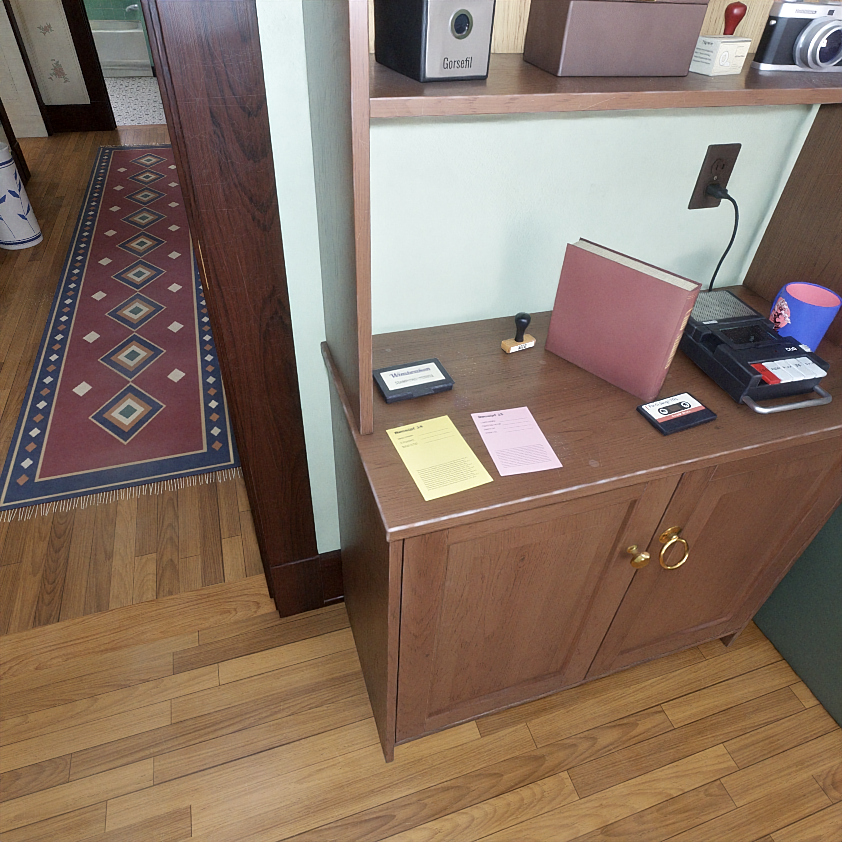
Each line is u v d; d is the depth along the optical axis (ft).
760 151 3.455
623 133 3.101
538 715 4.276
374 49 2.397
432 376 2.928
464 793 3.867
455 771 3.966
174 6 2.140
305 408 3.592
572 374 3.085
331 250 2.547
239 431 3.543
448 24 1.893
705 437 2.741
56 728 4.058
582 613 3.508
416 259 3.186
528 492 2.421
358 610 3.980
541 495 2.416
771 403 2.968
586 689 4.439
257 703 4.251
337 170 2.129
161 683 4.330
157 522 5.469
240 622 4.733
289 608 4.729
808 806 3.895
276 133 2.572
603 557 3.134
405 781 3.906
